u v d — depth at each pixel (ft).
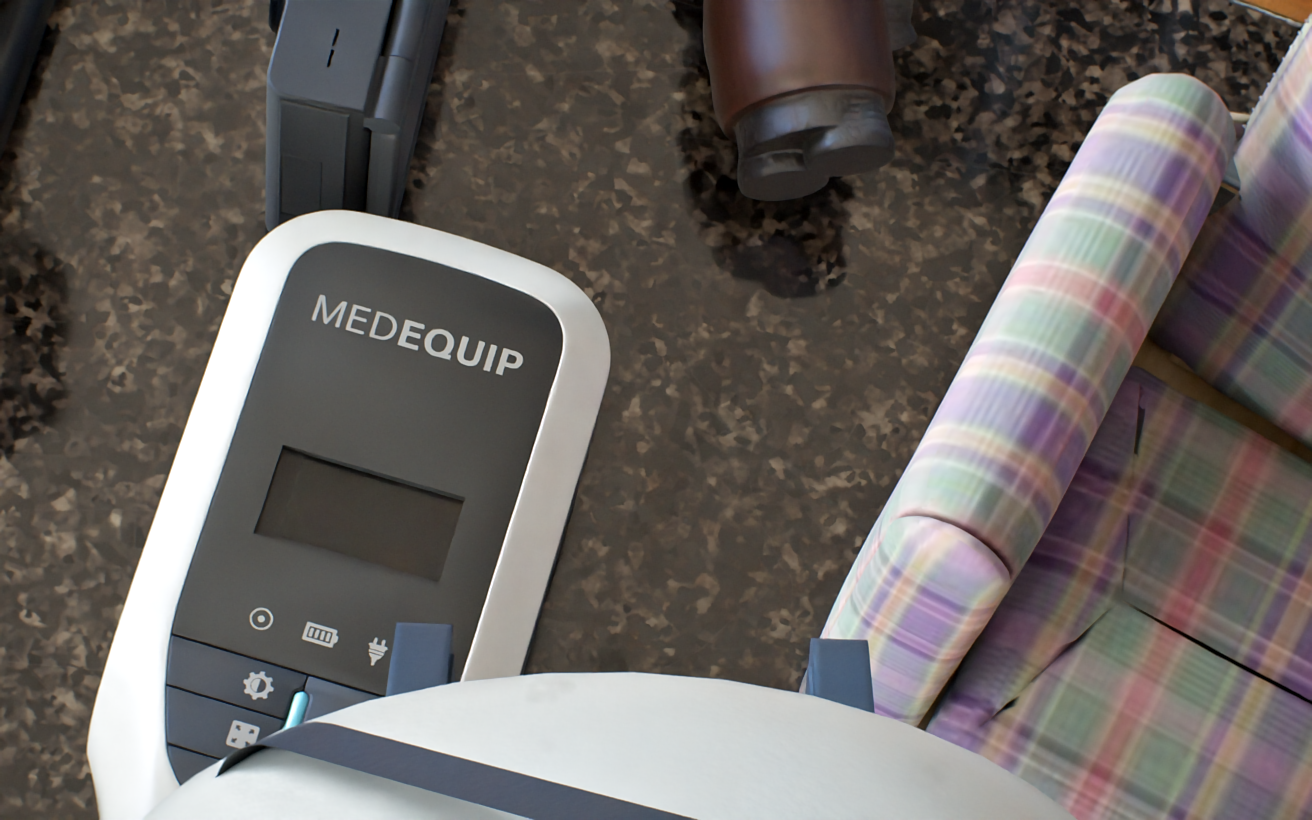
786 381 1.974
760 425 1.961
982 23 2.080
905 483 1.537
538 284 1.778
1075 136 2.058
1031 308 1.554
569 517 1.863
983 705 1.693
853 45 1.917
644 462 1.944
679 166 2.018
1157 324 1.812
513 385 1.751
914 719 1.686
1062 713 1.695
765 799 0.618
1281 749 1.701
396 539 1.718
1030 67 2.073
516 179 2.002
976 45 2.074
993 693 1.696
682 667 1.900
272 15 1.906
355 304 1.758
